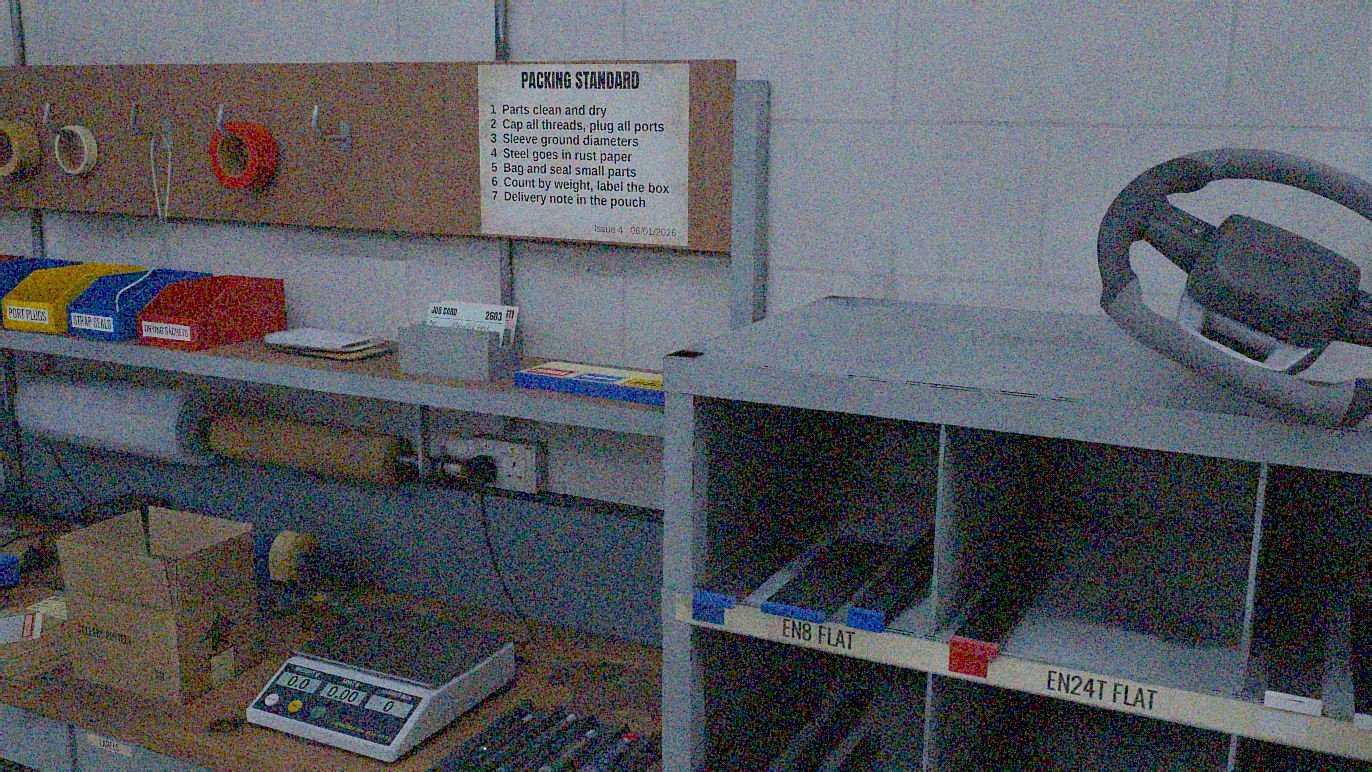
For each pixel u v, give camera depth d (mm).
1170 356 1215
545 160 2102
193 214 2475
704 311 2077
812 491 1919
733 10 1959
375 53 2271
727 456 1619
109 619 2029
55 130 2511
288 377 2081
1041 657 1348
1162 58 1704
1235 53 1664
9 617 2329
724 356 1479
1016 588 1508
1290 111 1649
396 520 2453
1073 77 1759
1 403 2857
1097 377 1383
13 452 2897
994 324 1716
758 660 1791
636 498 2203
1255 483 1742
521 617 2263
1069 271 1810
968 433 1442
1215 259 1237
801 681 1927
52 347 2325
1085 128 1764
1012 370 1416
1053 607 1483
